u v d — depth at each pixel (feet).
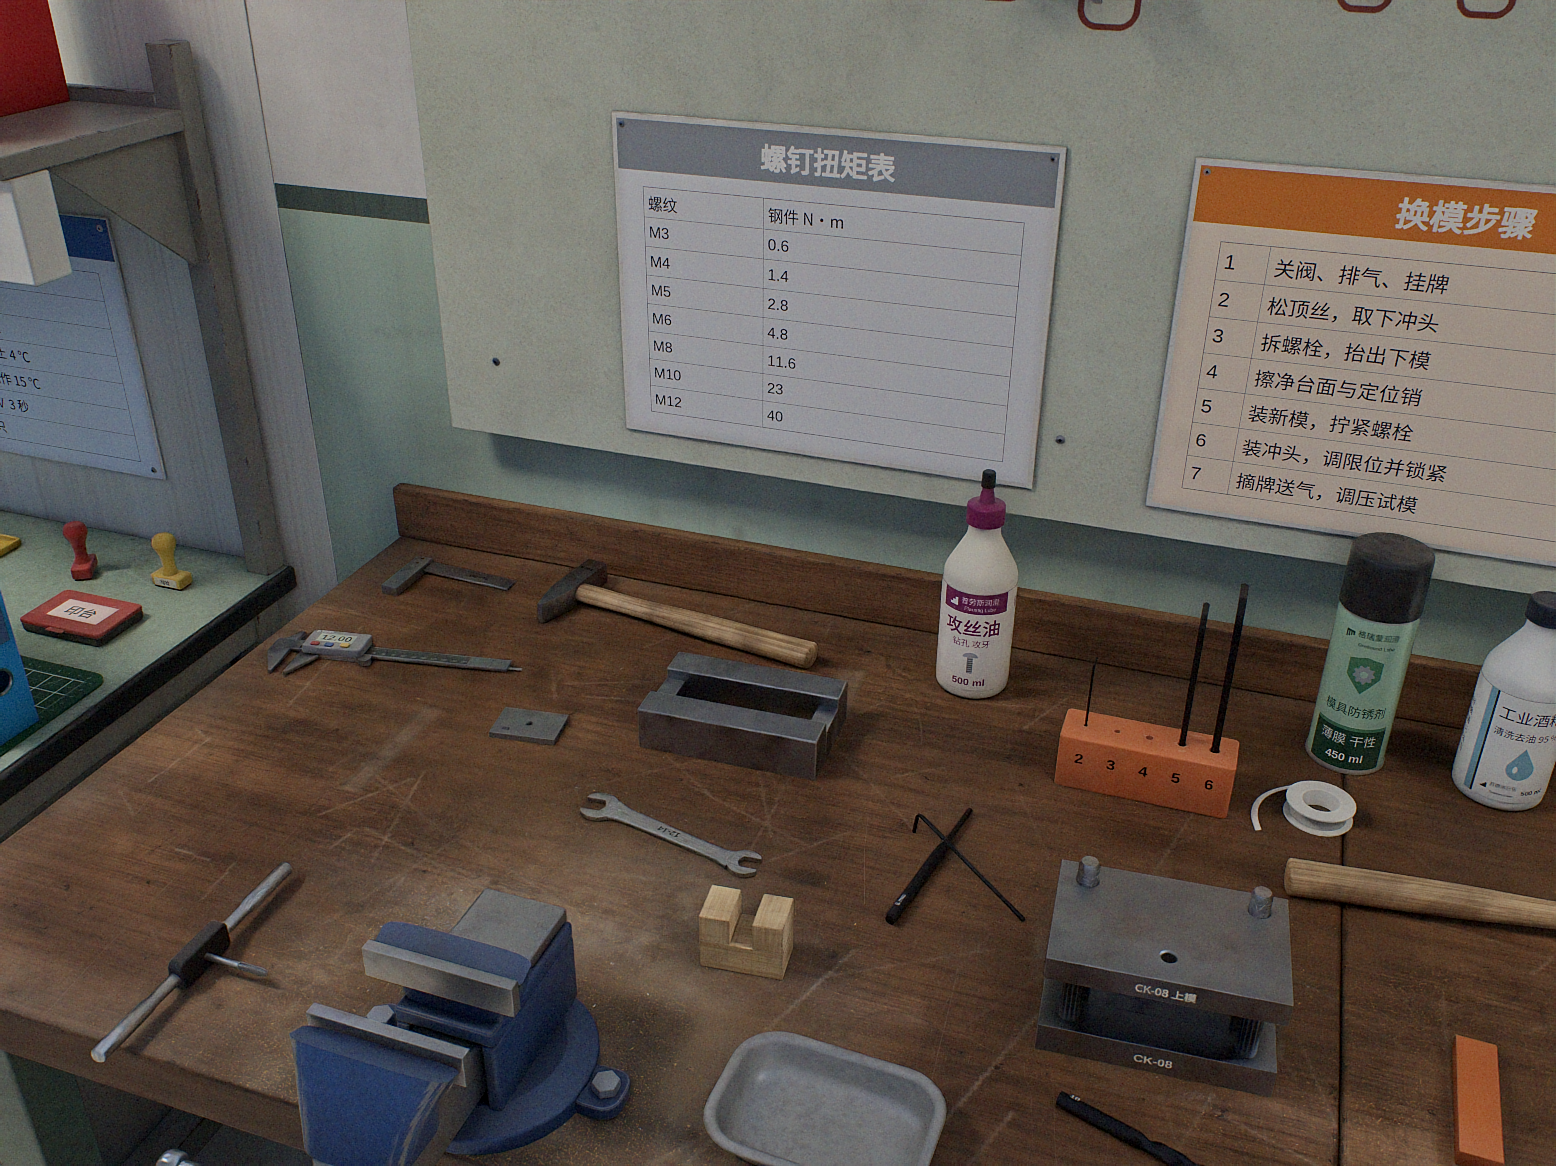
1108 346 3.954
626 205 4.235
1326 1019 3.182
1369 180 3.534
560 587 4.731
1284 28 3.454
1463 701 4.134
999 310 4.000
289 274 4.918
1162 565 4.326
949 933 3.413
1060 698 4.309
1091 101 3.678
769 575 4.742
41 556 5.542
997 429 4.164
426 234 4.662
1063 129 3.732
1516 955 3.364
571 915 3.457
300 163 4.700
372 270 4.796
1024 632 4.516
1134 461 4.081
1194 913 3.097
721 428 4.473
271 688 4.322
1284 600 4.246
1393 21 3.371
